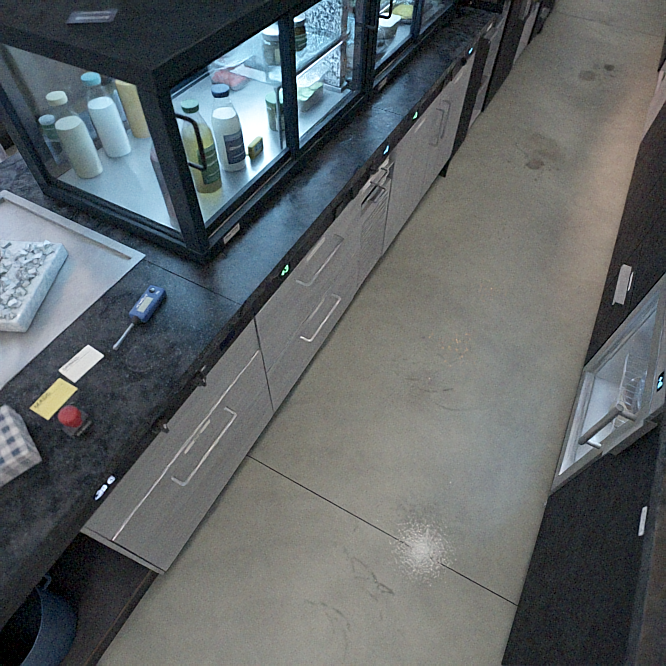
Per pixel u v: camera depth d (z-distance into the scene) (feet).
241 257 4.118
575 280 8.066
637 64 13.086
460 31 7.033
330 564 5.366
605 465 4.270
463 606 5.139
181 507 4.516
